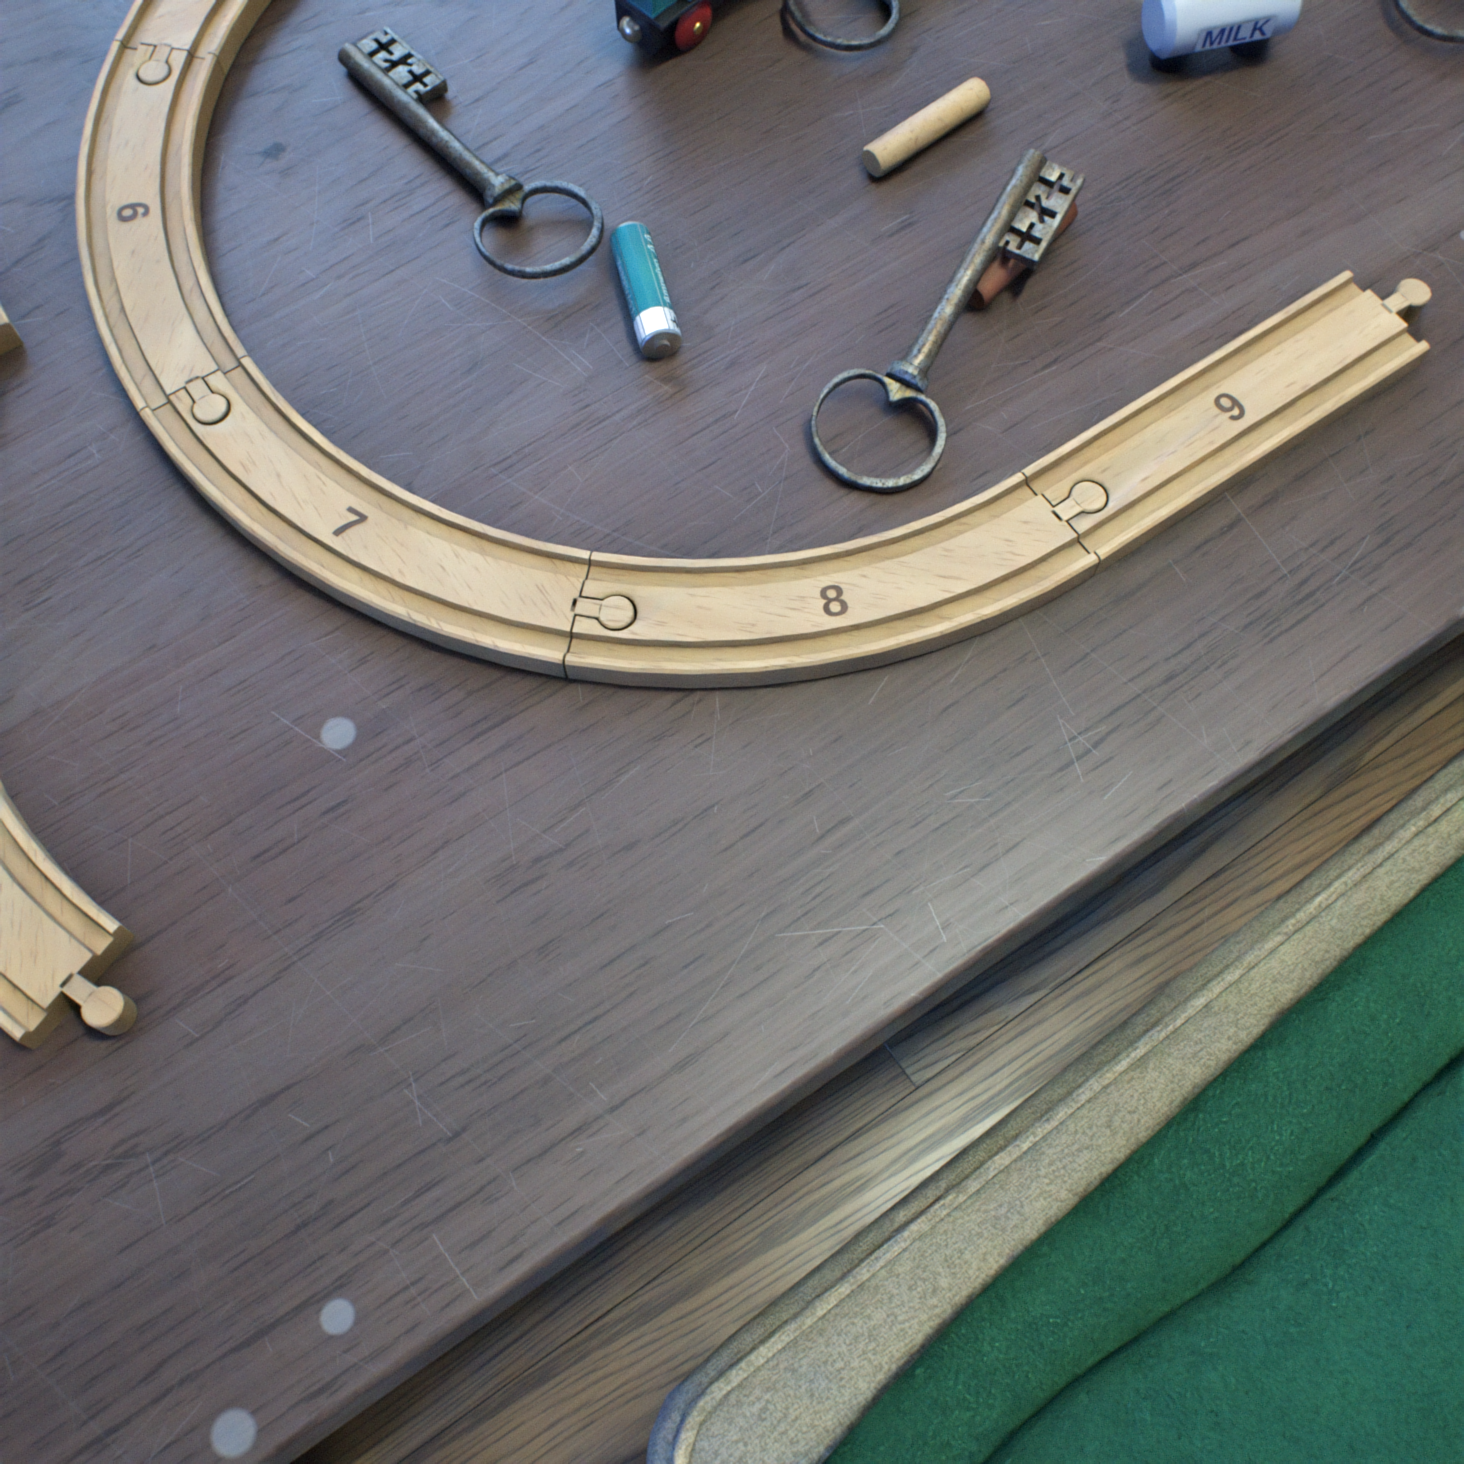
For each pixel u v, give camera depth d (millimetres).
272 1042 428
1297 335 513
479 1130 418
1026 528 482
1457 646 995
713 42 583
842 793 459
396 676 474
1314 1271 473
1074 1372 473
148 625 481
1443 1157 486
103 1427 388
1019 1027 893
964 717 469
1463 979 524
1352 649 479
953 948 439
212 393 511
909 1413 467
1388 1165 488
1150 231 546
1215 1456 448
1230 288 536
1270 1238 484
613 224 547
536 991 434
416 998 433
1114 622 482
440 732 466
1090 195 553
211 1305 400
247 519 483
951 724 468
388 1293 401
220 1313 399
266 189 553
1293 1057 513
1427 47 583
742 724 468
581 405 515
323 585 479
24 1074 424
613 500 500
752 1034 429
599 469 505
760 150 561
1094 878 450
